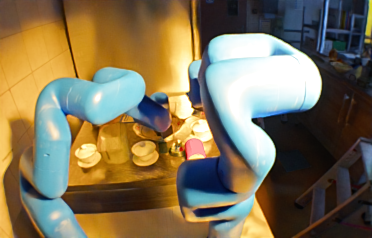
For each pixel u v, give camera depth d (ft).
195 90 1.990
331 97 5.957
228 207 1.446
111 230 2.295
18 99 2.488
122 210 2.977
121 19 3.896
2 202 1.907
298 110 0.928
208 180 1.178
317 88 0.851
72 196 2.744
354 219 4.548
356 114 4.935
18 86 2.494
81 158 2.800
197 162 1.261
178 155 3.048
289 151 7.337
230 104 0.807
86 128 3.856
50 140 1.263
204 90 0.858
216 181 1.175
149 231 2.288
